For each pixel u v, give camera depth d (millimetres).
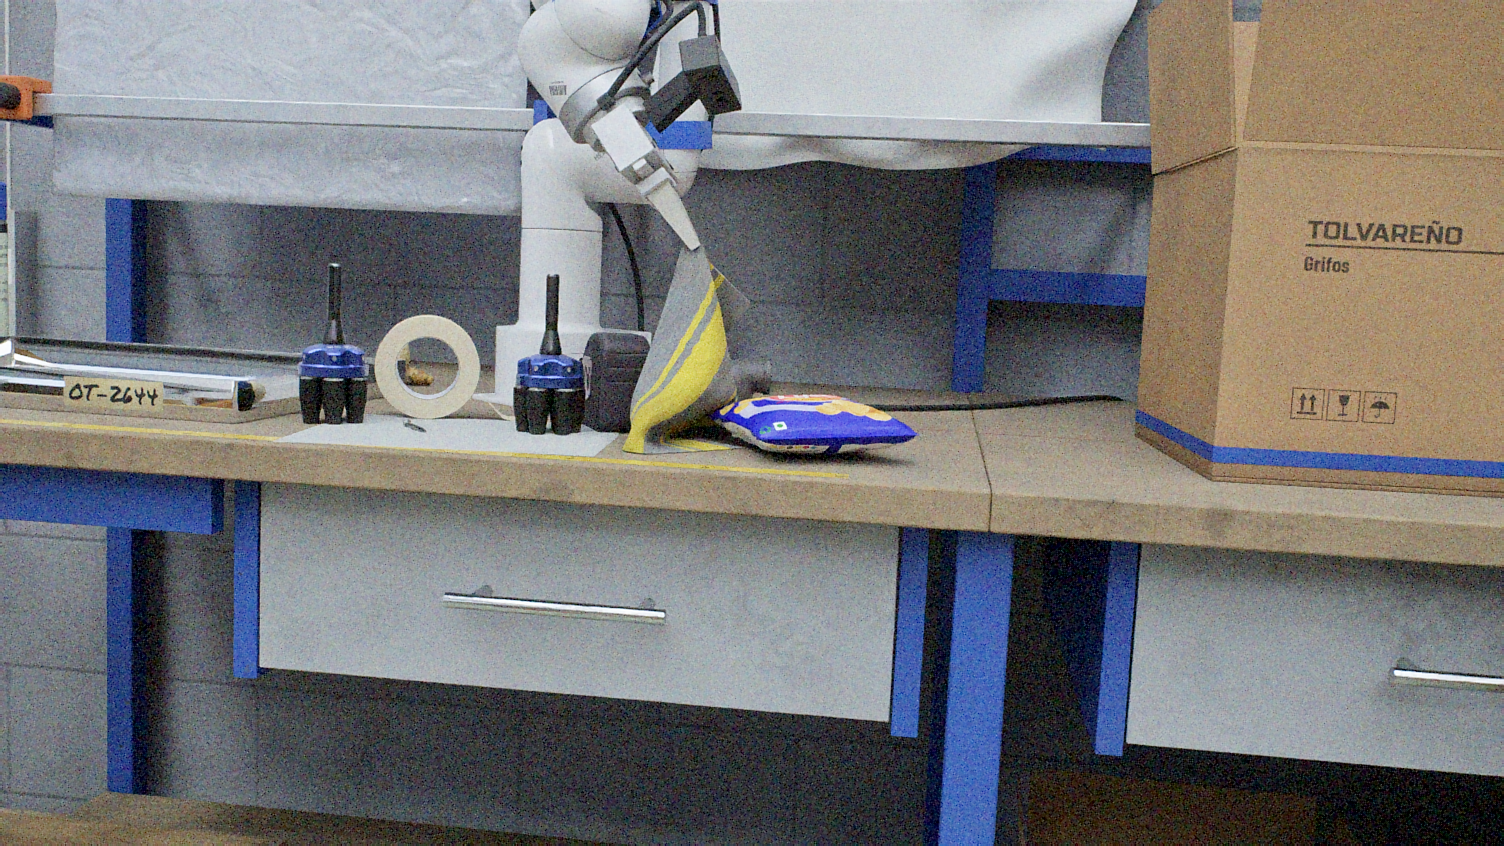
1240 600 992
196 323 1987
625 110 1085
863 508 962
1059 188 1806
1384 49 984
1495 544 908
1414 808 1823
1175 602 999
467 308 1930
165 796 2068
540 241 1344
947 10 1473
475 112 1562
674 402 1073
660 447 1082
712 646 1049
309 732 2026
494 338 1929
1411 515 925
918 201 1832
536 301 1351
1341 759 994
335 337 1141
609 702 1959
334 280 1139
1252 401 1036
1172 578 997
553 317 1138
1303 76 995
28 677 2079
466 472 998
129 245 1922
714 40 1069
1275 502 954
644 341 1169
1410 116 998
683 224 1117
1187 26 1141
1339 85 995
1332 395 1031
